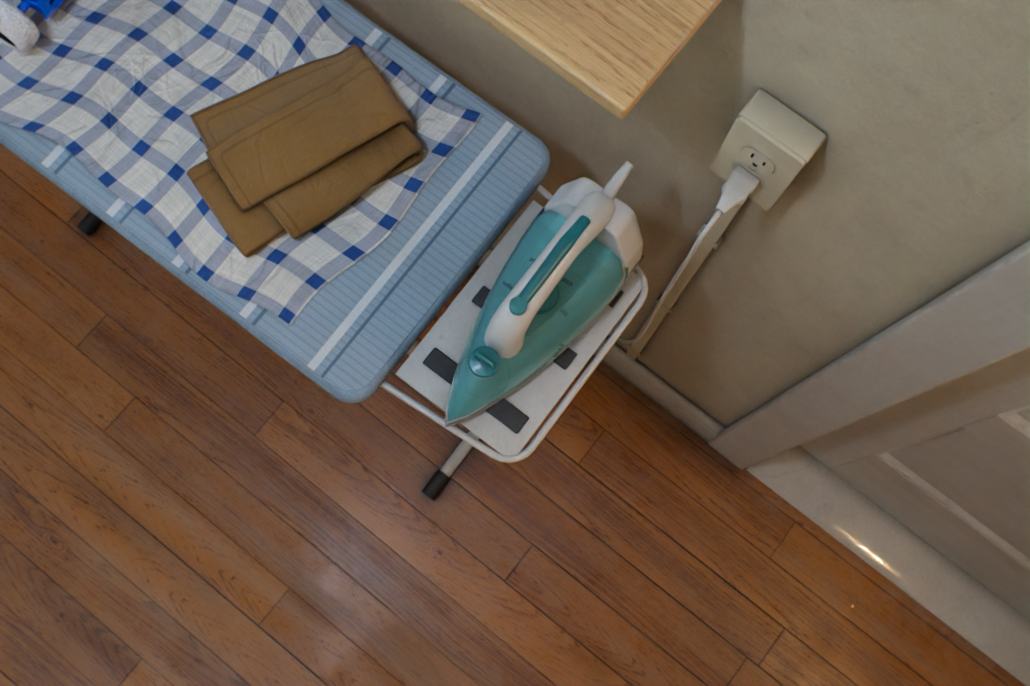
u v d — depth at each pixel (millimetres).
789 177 927
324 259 1111
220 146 1116
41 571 1887
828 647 1880
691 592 1898
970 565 1855
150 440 1945
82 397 1961
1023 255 820
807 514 1933
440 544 1910
